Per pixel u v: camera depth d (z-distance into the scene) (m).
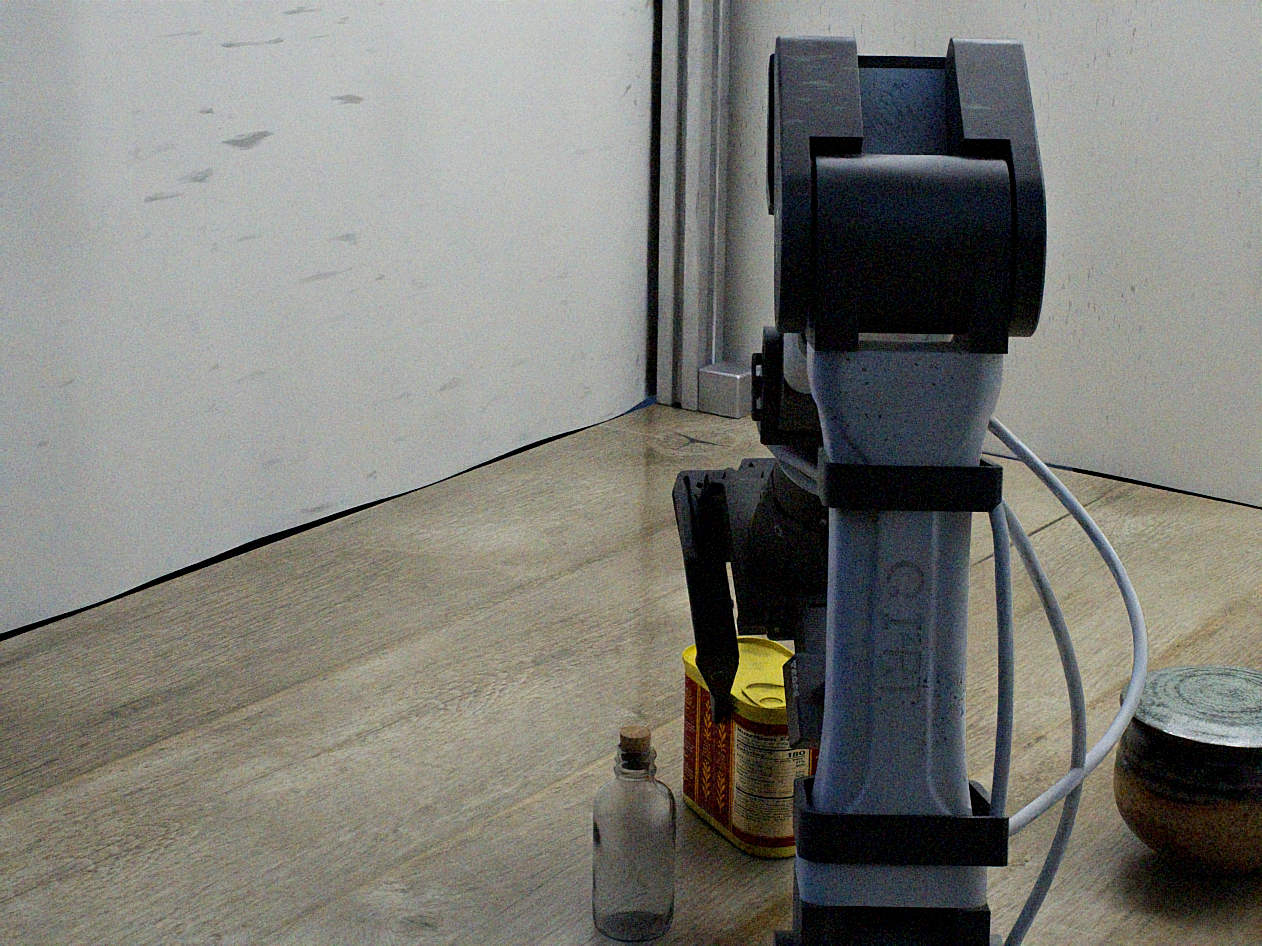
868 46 2.058
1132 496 1.965
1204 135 1.908
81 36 1.622
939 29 2.017
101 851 1.361
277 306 1.818
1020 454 1.082
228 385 1.792
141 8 1.663
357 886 1.326
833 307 0.906
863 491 0.915
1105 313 1.988
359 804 1.421
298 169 1.809
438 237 1.931
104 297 1.676
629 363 2.162
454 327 1.965
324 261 1.846
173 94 1.700
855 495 0.915
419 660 1.625
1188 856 1.330
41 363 1.645
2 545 1.648
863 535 0.920
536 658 1.631
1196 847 1.322
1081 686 0.956
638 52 2.097
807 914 0.930
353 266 1.870
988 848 0.927
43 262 1.631
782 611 1.299
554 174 2.039
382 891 1.321
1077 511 1.067
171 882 1.328
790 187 0.908
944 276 0.906
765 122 2.116
